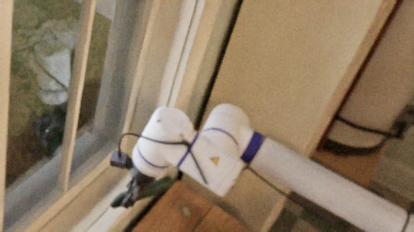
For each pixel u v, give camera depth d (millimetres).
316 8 1321
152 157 1206
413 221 1085
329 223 2754
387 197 2940
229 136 1197
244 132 1226
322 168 1170
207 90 1697
